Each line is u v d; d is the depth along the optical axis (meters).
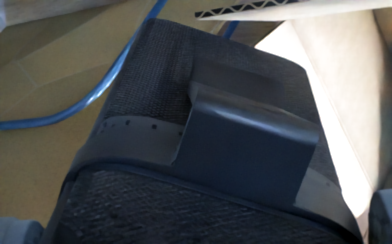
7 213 0.288
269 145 0.135
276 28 0.308
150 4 0.387
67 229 0.118
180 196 0.133
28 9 0.457
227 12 0.257
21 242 0.126
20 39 0.432
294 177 0.137
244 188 0.138
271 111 0.137
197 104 0.134
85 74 0.349
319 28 0.328
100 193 0.127
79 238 0.116
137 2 0.399
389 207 0.125
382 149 0.371
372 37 0.367
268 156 0.136
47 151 0.311
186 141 0.136
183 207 0.130
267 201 0.139
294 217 0.139
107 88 0.333
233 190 0.138
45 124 0.315
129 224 0.122
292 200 0.138
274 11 0.261
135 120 0.159
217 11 0.259
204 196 0.135
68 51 0.374
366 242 1.517
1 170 0.311
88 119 0.320
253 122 0.134
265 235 0.130
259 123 0.134
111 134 0.147
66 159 0.303
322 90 0.329
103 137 0.146
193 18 0.359
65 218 0.120
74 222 0.119
